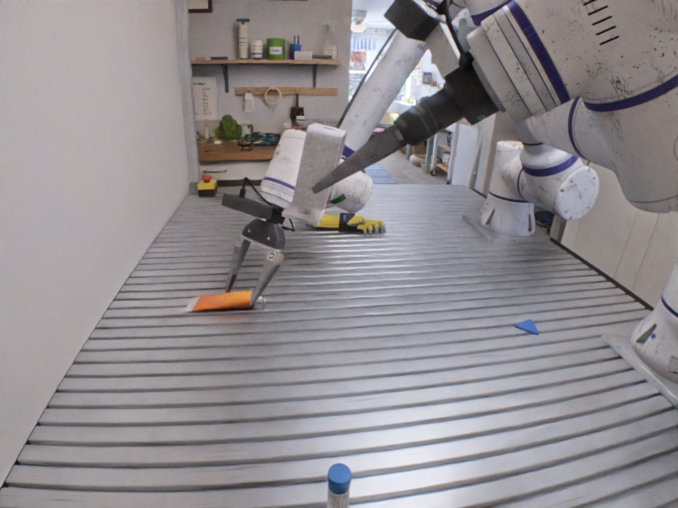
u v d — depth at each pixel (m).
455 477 0.463
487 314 0.813
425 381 0.627
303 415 0.559
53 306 0.573
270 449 0.498
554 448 0.498
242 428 0.527
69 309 0.623
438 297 0.873
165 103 1.221
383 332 0.748
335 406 0.573
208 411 0.551
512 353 0.694
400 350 0.699
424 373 0.657
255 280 0.917
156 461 0.465
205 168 1.851
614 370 0.644
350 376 0.635
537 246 1.165
